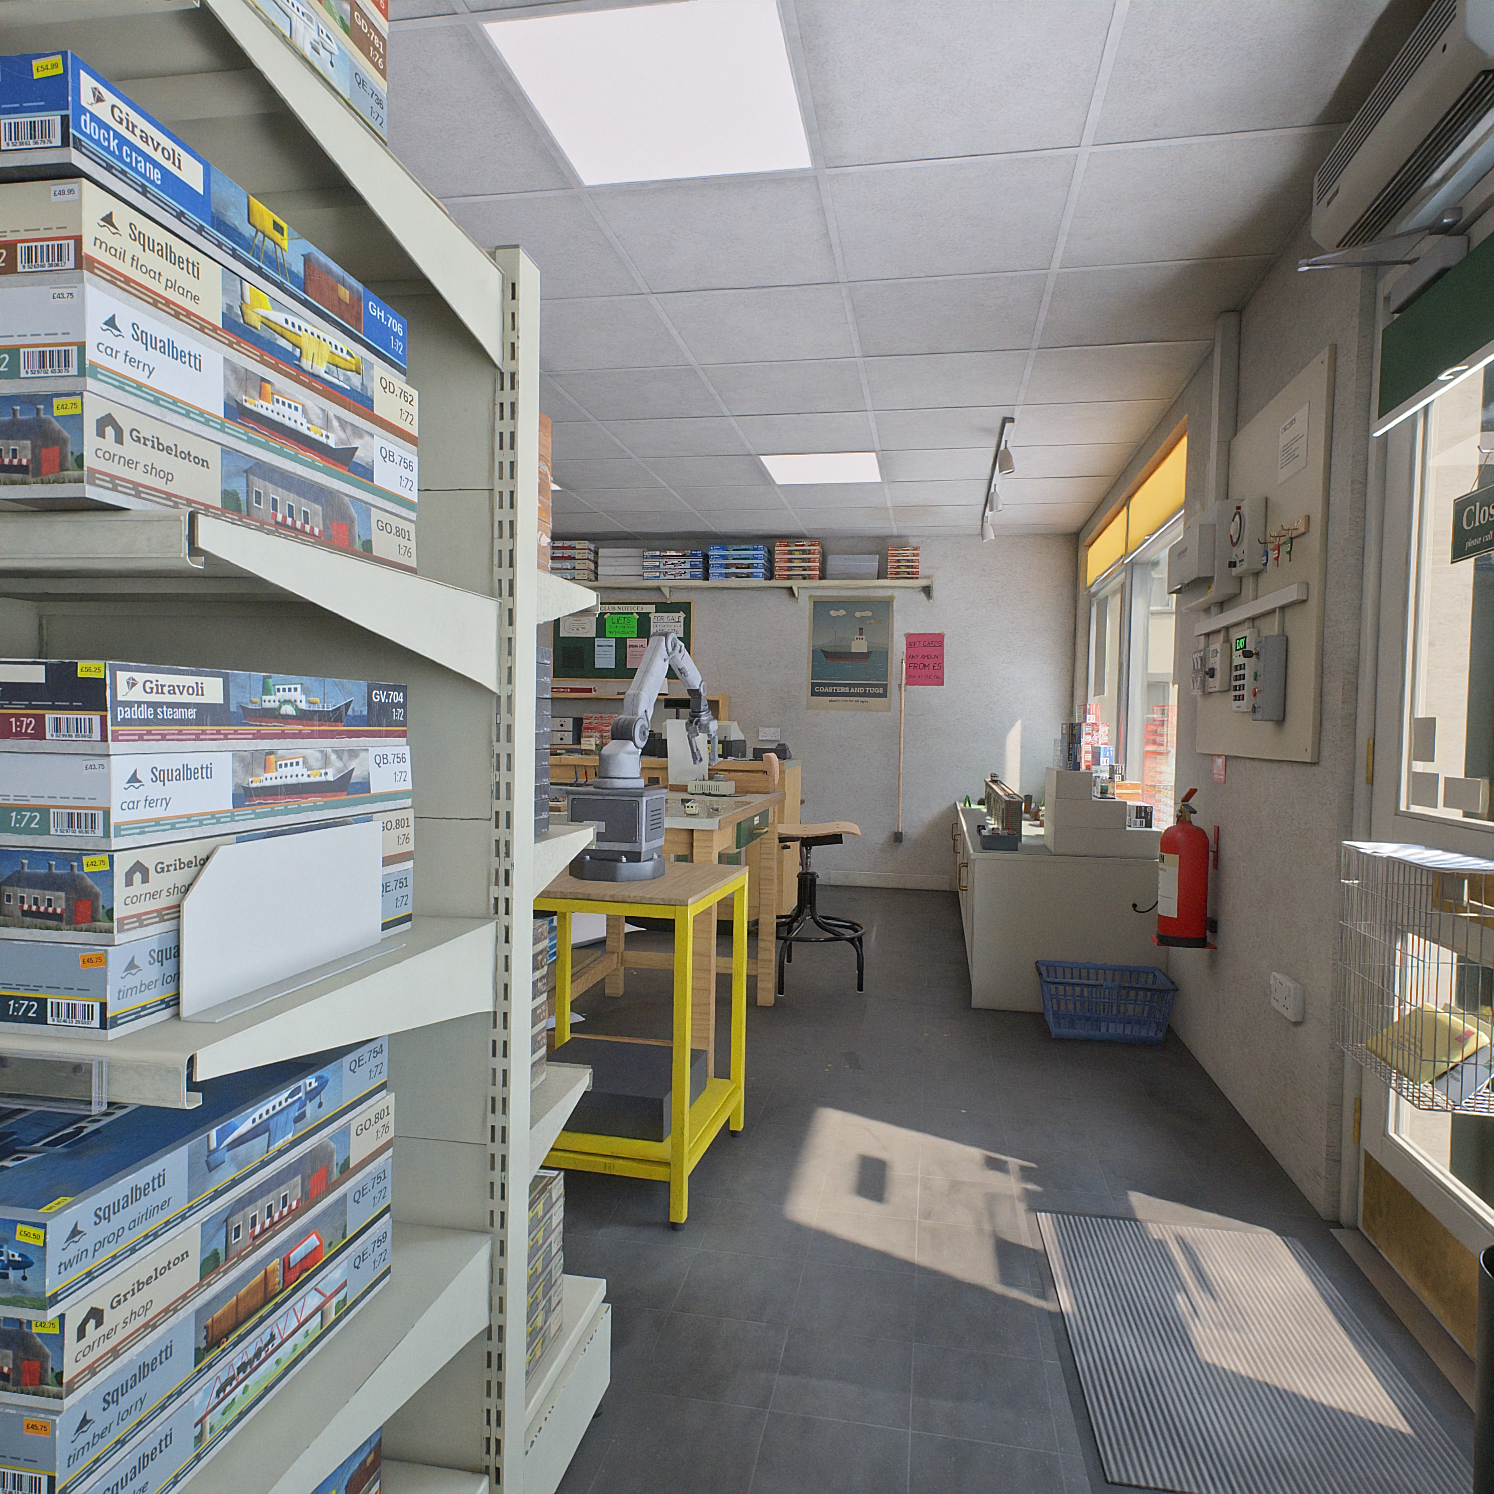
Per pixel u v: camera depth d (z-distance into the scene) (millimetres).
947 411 4122
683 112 2154
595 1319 1584
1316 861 2366
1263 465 2777
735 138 2244
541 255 2820
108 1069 713
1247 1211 2309
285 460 864
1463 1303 1786
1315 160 2299
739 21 1877
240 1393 875
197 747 804
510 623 1238
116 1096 712
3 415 677
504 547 1191
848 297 3046
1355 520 2228
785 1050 3371
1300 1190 2423
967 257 2782
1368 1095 2179
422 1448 1247
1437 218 1879
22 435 675
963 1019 3775
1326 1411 1627
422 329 1206
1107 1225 2211
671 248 2764
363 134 896
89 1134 819
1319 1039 2324
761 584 6652
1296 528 2460
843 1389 1659
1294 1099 2474
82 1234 707
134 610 1278
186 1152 802
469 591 1105
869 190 2448
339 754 999
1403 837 2044
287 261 863
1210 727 3234
